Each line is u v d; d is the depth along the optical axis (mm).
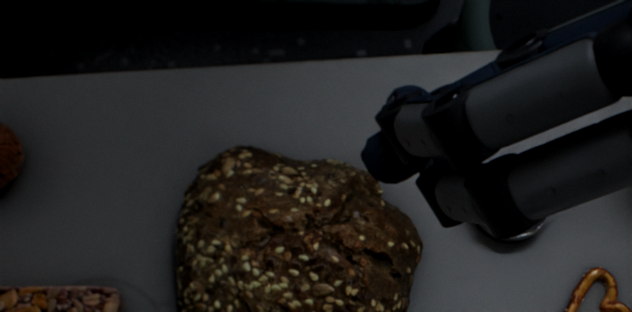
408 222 565
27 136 549
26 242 537
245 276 515
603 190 302
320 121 580
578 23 349
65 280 537
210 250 519
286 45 1561
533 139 601
